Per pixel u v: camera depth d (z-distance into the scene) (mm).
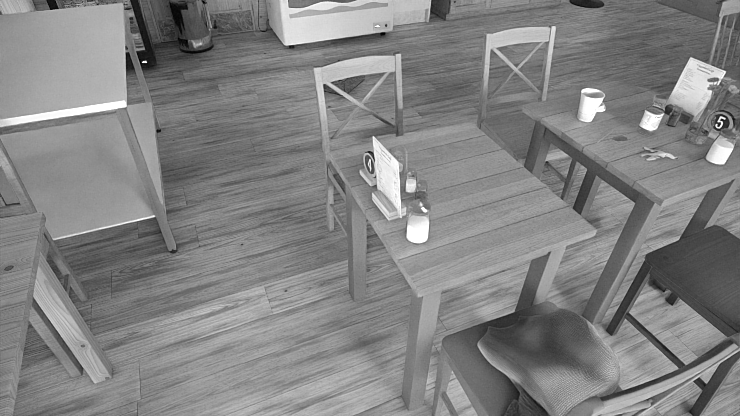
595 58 4306
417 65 4122
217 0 4413
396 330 1985
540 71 4063
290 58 4197
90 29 2360
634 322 1855
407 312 2058
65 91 1832
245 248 2347
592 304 1977
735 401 1764
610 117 1907
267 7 4542
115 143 2653
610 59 4293
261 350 1901
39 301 1466
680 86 1888
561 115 1914
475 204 1462
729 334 1509
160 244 2359
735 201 2701
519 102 3610
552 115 1913
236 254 2314
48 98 1785
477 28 4877
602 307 1942
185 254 2309
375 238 2417
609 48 4502
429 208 1262
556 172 2568
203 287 2149
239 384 1786
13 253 1270
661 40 4690
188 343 1921
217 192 2692
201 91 3670
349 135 2149
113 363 1846
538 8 5430
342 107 3503
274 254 2318
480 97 2435
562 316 1406
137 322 1996
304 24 4215
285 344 1924
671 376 873
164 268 2235
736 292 1585
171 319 2010
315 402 1735
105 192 2309
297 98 3604
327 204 2328
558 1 5500
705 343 1959
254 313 2041
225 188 2722
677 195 1515
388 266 2268
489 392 1295
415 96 3661
